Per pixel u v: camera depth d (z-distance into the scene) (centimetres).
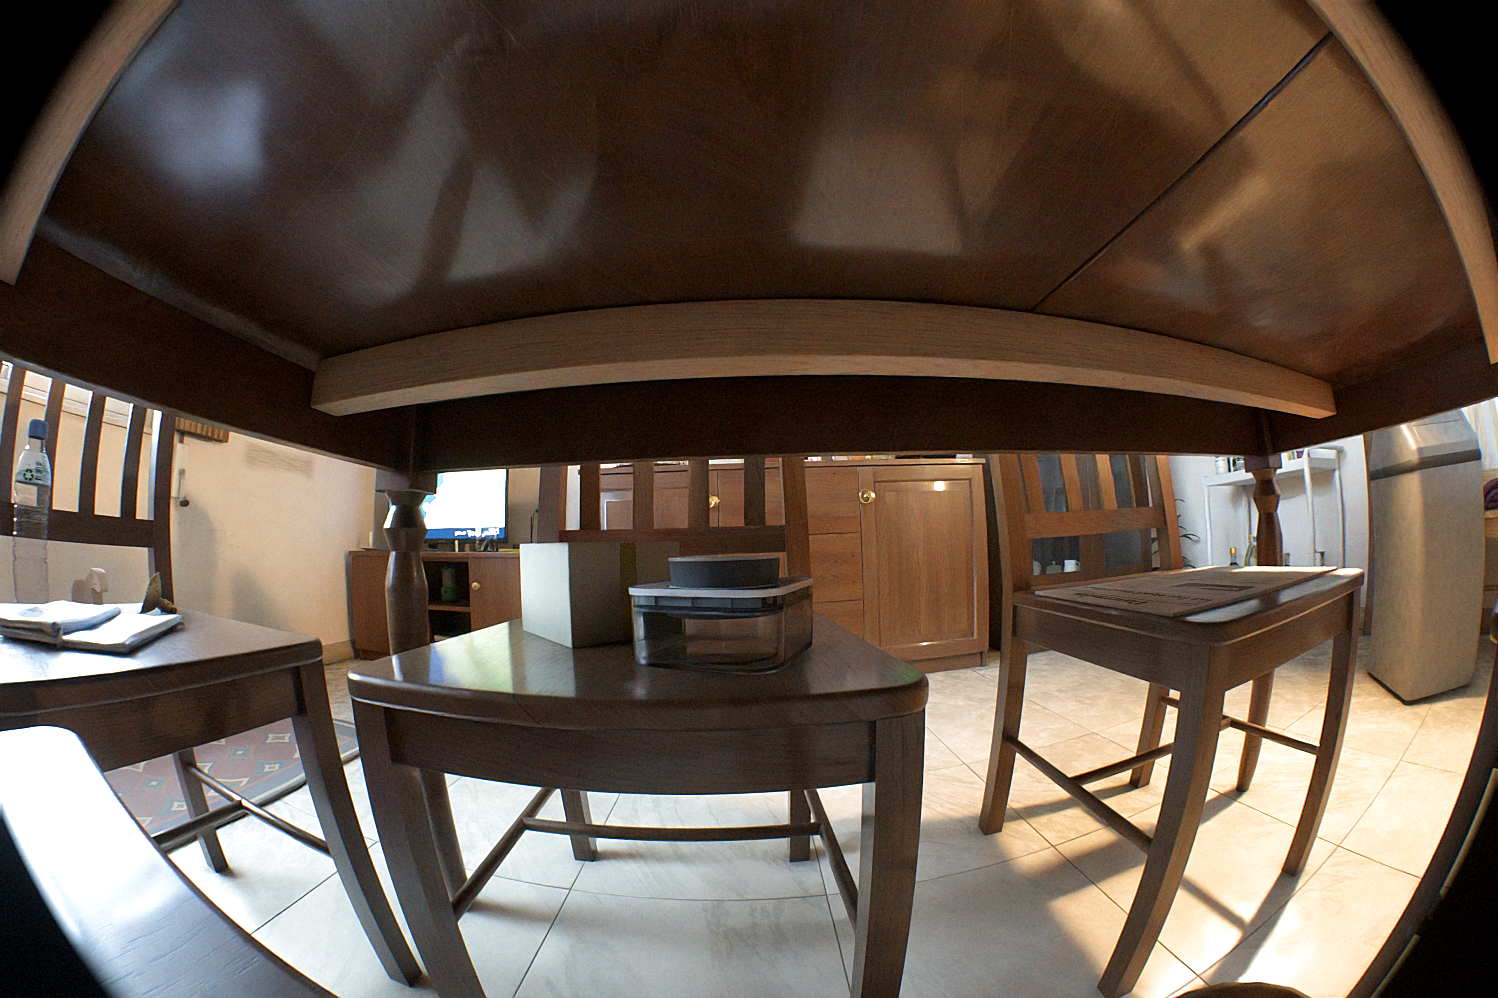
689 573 36.5
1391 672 39.1
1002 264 29.6
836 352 35.8
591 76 14.7
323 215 18.3
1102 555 188.4
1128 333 36.3
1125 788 68.1
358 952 30.8
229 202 13.3
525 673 32.1
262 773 63.8
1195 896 31.9
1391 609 44.5
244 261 18.7
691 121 18.2
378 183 17.6
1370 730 34.1
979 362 36.2
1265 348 33.4
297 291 24.5
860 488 185.6
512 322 36.2
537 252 27.7
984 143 18.3
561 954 42.9
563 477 72.9
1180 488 215.0
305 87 9.7
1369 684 48.4
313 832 53.0
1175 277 26.2
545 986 36.3
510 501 232.9
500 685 28.5
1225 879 31.2
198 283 18.0
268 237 17.8
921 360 36.4
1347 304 18.6
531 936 45.5
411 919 24.7
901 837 27.5
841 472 186.2
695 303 36.2
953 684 162.8
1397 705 31.5
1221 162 13.5
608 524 184.5
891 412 54.4
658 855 70.6
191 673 18.7
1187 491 209.0
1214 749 26.4
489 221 23.5
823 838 46.8
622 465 191.4
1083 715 110.9
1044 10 9.7
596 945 45.9
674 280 33.2
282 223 17.3
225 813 27.7
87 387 10.2
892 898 26.8
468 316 34.7
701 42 13.6
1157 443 54.2
